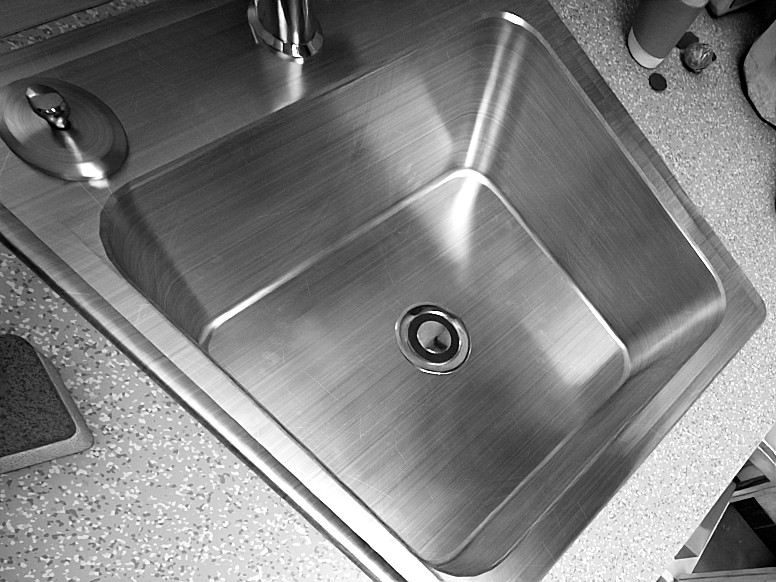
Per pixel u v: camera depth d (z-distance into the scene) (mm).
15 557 301
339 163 475
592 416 671
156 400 338
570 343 675
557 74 513
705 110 585
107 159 334
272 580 354
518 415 632
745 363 567
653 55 535
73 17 342
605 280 653
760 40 578
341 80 411
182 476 339
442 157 594
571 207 609
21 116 317
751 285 579
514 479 621
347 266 566
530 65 521
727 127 597
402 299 588
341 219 539
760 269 594
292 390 529
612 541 471
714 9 594
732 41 617
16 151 316
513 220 660
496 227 648
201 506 342
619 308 671
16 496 304
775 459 792
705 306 586
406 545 393
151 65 356
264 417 361
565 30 508
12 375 285
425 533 570
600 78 520
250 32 386
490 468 610
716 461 534
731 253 577
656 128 550
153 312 341
